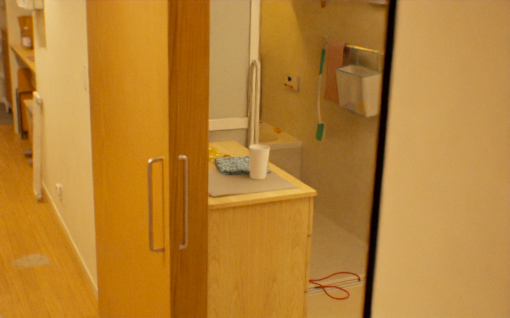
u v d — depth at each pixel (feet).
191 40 6.805
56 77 13.371
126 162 8.207
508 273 2.890
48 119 14.932
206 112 7.089
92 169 10.170
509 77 2.776
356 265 13.172
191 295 7.624
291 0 16.104
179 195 7.222
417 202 3.413
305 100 15.972
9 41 21.259
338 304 11.655
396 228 3.597
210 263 7.736
